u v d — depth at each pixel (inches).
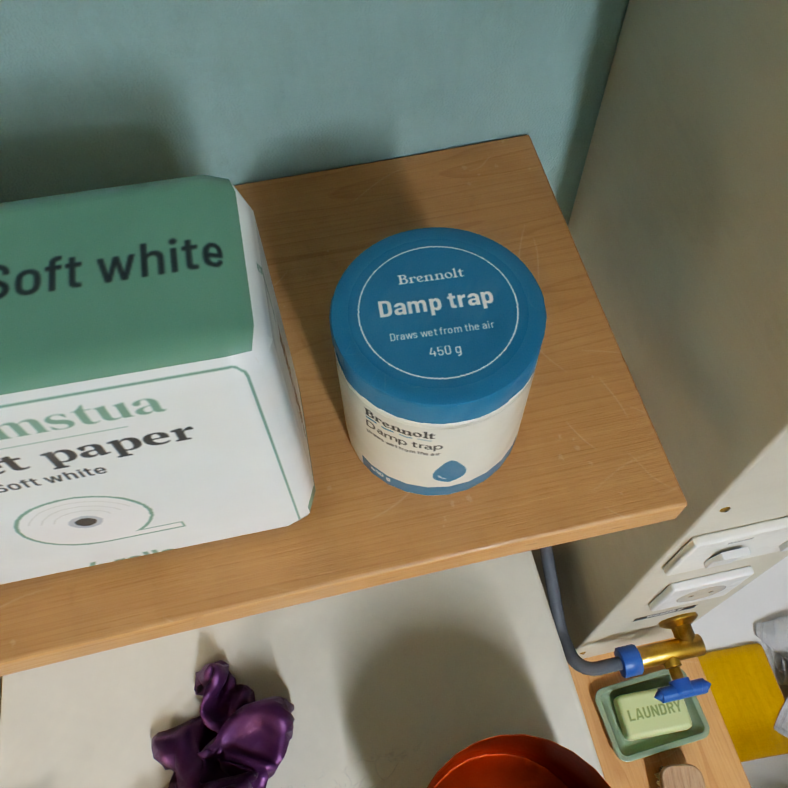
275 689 33.39
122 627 17.30
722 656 52.70
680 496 18.66
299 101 21.69
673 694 36.25
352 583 17.95
